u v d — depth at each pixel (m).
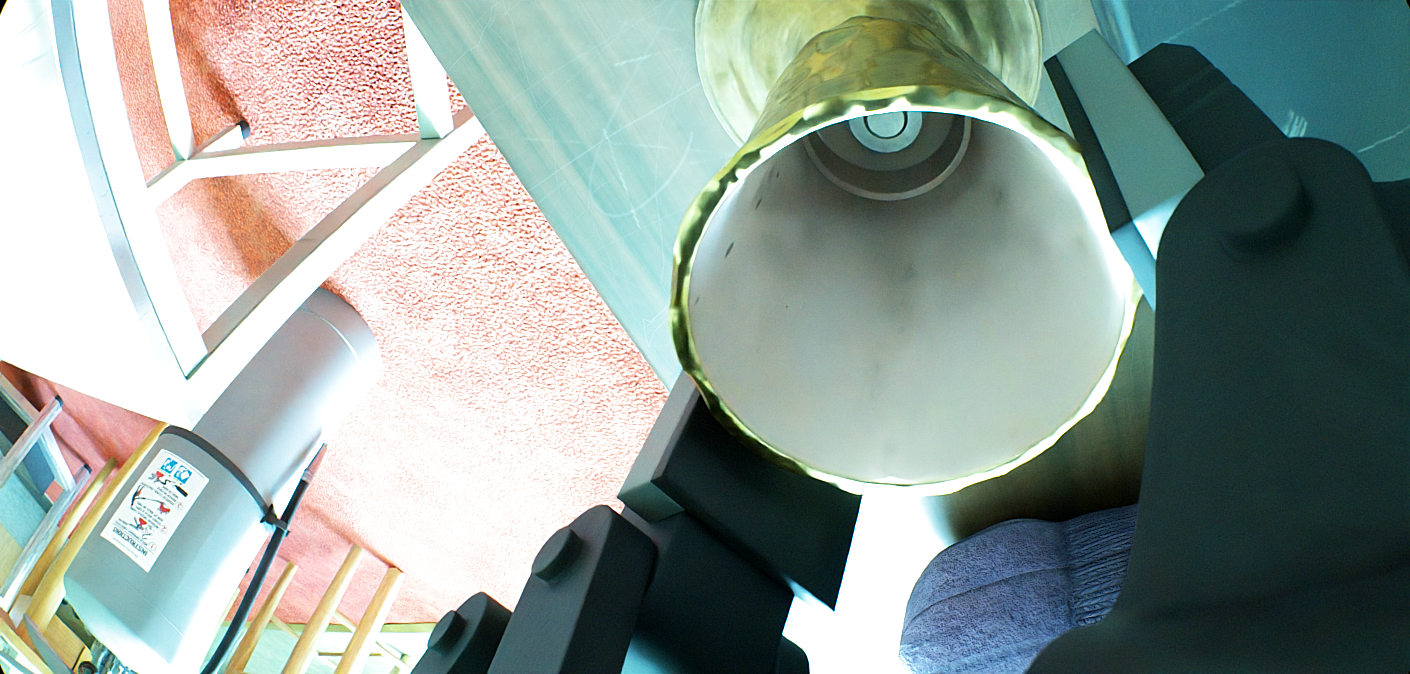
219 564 0.636
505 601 1.378
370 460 1.167
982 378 0.064
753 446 0.060
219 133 0.743
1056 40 0.113
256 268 0.938
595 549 0.052
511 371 0.961
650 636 0.052
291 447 0.788
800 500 0.066
